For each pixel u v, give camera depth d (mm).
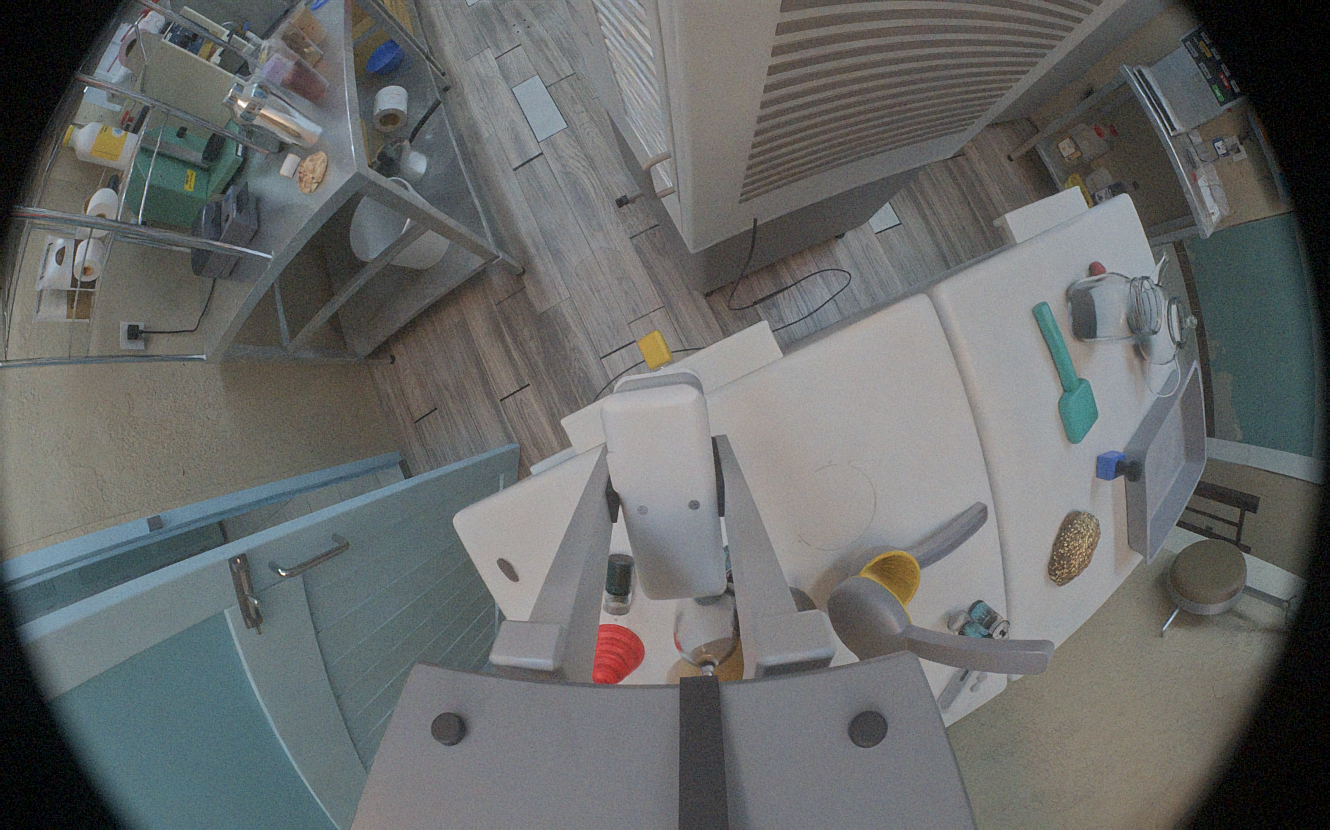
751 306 1198
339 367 1212
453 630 958
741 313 1211
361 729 525
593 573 105
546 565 415
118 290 318
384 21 721
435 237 977
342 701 490
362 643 574
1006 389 344
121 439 324
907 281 1139
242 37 404
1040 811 195
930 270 1125
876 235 1137
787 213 653
